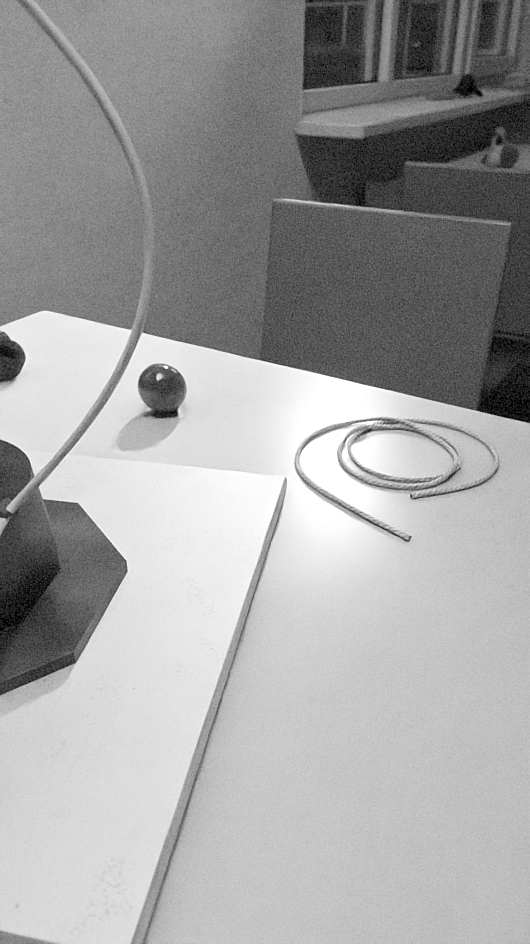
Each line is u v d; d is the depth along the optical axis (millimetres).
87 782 349
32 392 769
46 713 384
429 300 1154
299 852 333
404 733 390
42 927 292
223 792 360
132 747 366
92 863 314
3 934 290
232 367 827
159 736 372
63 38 312
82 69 316
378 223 1154
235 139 1489
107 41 1142
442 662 435
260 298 1737
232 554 503
